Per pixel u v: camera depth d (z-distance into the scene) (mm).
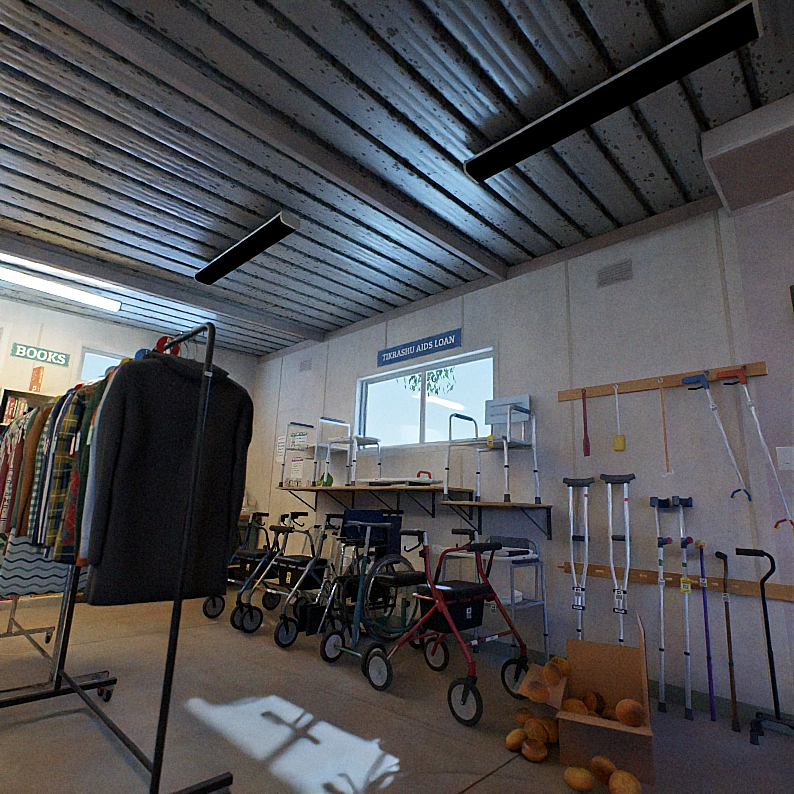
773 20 1776
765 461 2413
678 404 2734
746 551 2254
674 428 2726
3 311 4416
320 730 2049
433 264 3696
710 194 2805
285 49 1907
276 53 1925
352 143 2417
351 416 4724
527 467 3316
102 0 1734
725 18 1701
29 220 3129
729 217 2722
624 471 2871
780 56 1921
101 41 1771
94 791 1566
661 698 2390
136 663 2797
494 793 1638
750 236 2636
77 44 1893
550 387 3305
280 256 3580
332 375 5075
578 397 3131
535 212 2999
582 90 2091
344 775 1713
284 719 2141
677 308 2830
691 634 2497
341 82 2059
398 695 2464
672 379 2760
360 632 3262
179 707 2225
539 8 1739
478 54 1923
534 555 2981
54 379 4636
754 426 2470
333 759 1819
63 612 2257
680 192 2795
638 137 2362
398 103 2167
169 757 1790
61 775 1649
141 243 3408
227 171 2636
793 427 2361
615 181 2695
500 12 1780
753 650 2314
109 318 4893
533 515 3222
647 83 1922
